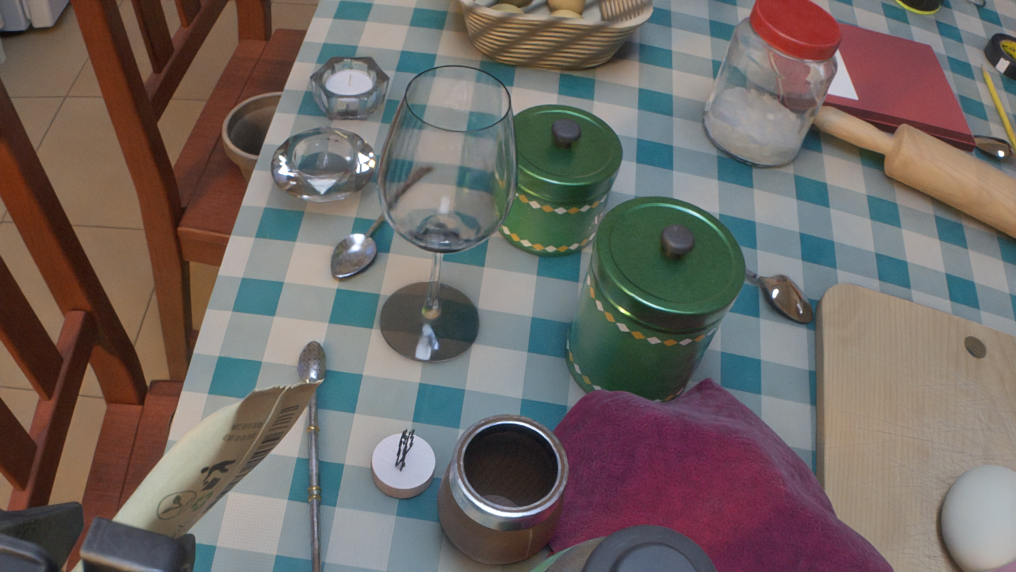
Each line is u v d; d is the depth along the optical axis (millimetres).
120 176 1683
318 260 748
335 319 730
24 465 796
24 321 762
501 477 672
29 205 728
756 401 738
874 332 752
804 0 712
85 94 1756
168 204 1075
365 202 771
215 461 289
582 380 717
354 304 736
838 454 709
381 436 700
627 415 669
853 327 752
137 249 1627
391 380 716
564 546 669
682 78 861
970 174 794
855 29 913
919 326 761
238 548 664
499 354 731
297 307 731
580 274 764
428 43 847
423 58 838
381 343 726
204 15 1030
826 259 797
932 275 806
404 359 723
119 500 990
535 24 774
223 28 1845
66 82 1767
